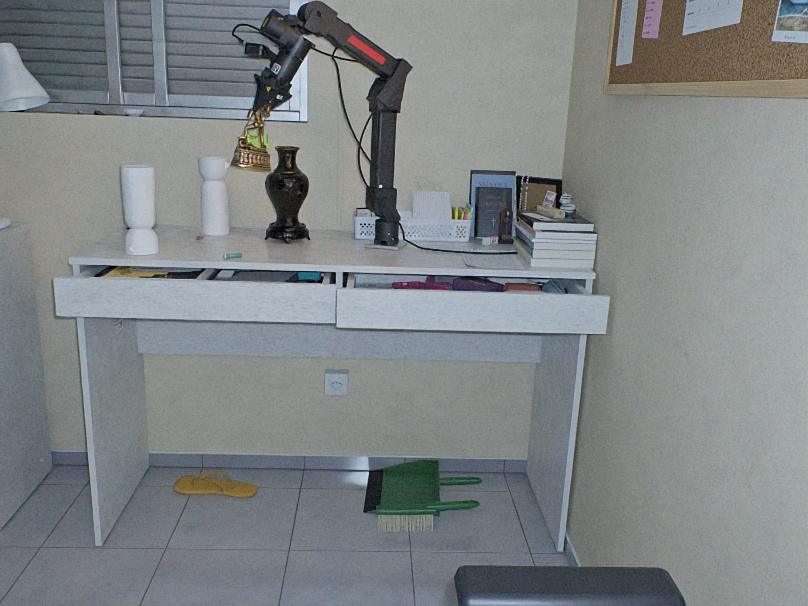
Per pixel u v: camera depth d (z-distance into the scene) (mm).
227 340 2183
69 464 2323
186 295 1639
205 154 2092
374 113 1860
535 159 2128
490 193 2084
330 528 2048
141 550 1920
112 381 1970
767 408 1010
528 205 2104
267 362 2264
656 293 1412
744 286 1081
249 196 2128
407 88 2063
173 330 2169
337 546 1968
